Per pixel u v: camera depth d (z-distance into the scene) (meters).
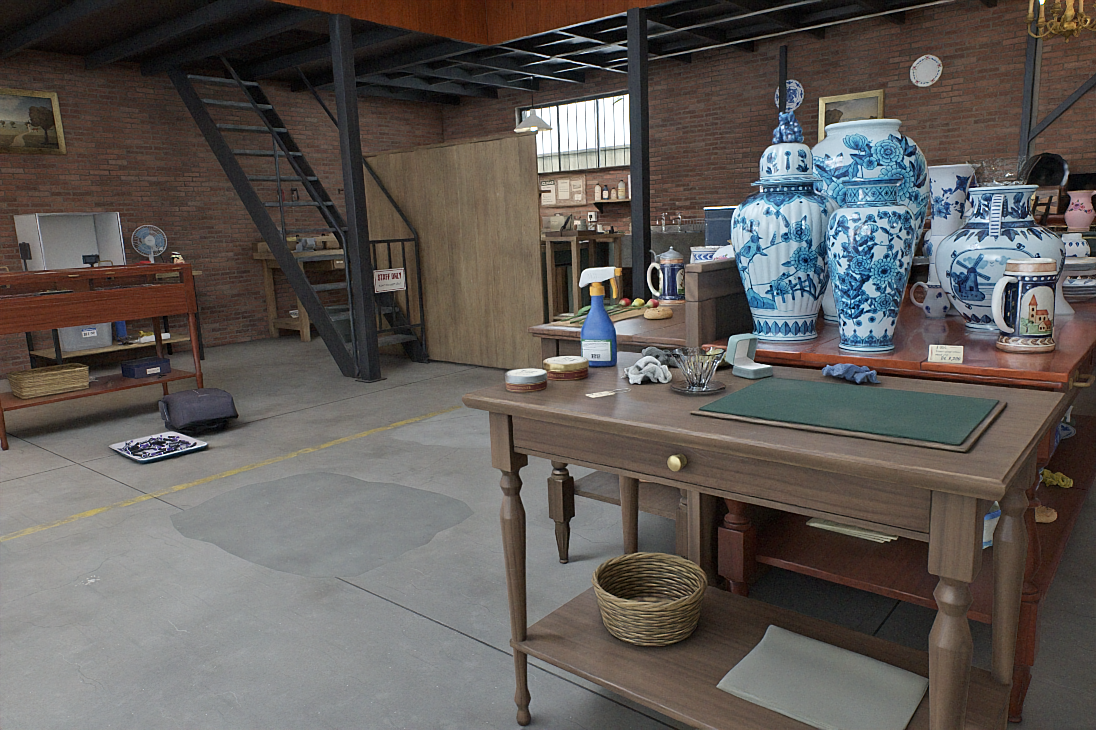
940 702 1.072
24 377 4.212
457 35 5.758
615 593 1.750
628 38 5.205
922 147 6.037
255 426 4.317
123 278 4.897
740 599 1.769
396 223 6.094
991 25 5.620
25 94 6.061
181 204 7.056
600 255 8.085
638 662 1.537
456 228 5.672
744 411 1.270
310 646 2.024
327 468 3.509
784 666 1.494
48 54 6.175
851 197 1.651
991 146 5.742
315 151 8.057
